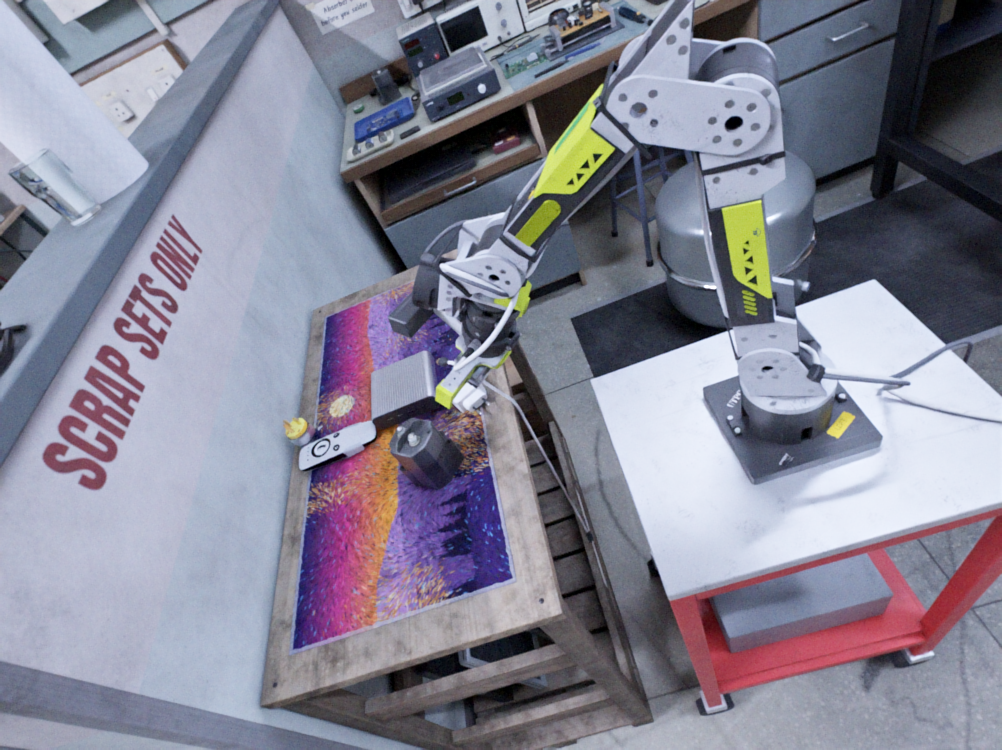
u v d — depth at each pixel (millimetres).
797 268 1460
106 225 679
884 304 688
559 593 597
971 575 693
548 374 1830
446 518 698
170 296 742
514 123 1749
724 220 415
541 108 2079
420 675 948
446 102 1532
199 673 572
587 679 1152
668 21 344
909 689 1008
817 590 882
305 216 1316
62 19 1626
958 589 736
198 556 627
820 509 560
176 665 550
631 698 925
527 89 1503
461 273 523
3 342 508
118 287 660
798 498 575
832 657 915
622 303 1919
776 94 341
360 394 917
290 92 1548
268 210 1133
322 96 1858
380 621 639
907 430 580
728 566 556
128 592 529
